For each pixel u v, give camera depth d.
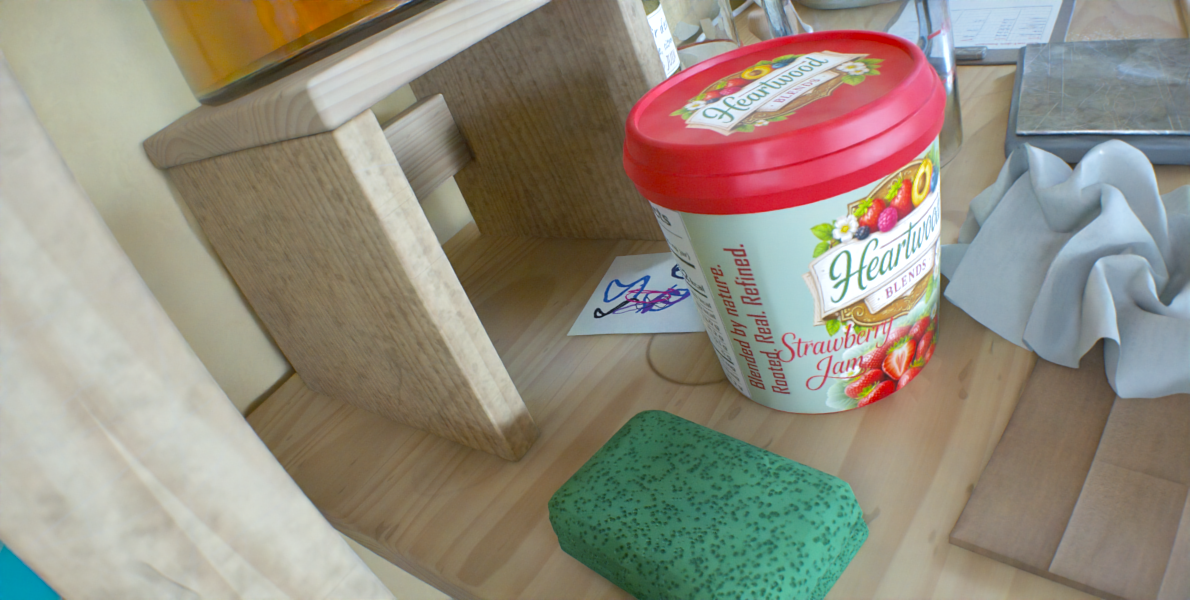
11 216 0.056
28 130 0.057
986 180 0.339
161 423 0.070
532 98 0.392
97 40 0.331
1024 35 0.470
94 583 0.064
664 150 0.214
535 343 0.365
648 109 0.257
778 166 0.194
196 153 0.285
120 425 0.066
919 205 0.211
